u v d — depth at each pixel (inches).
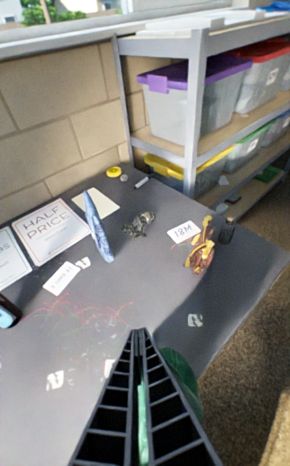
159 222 30.43
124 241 28.55
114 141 41.84
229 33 24.81
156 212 31.97
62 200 36.26
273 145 62.50
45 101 30.70
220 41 24.51
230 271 23.93
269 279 22.80
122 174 40.31
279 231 64.08
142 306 22.07
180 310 21.41
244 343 44.25
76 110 34.22
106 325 21.05
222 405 37.79
